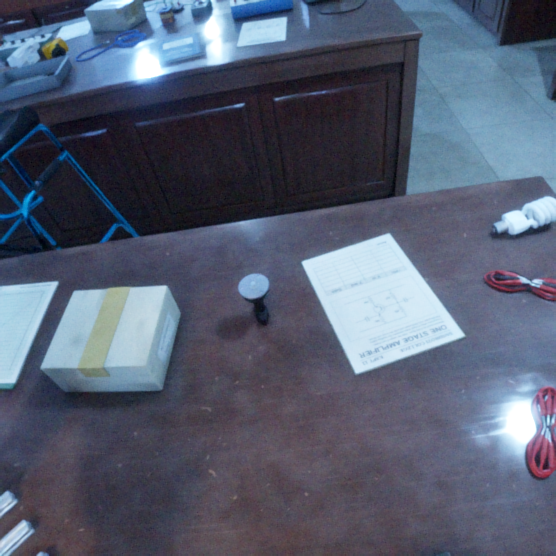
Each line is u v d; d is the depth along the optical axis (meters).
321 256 0.947
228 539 0.611
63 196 2.185
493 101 2.916
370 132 2.035
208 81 1.789
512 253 0.879
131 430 0.744
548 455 0.603
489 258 0.879
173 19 2.207
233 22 2.047
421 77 3.267
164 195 2.231
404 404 0.706
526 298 0.804
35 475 0.711
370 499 0.620
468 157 2.542
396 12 1.855
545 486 0.591
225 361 0.809
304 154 2.099
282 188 2.240
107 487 0.684
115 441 0.735
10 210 2.221
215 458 0.692
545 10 3.302
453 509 0.594
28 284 1.020
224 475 0.673
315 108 1.928
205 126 1.957
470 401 0.693
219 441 0.710
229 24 2.036
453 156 2.568
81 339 0.777
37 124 1.278
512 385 0.699
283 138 2.028
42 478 0.706
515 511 0.577
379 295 0.855
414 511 0.601
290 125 1.981
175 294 0.939
